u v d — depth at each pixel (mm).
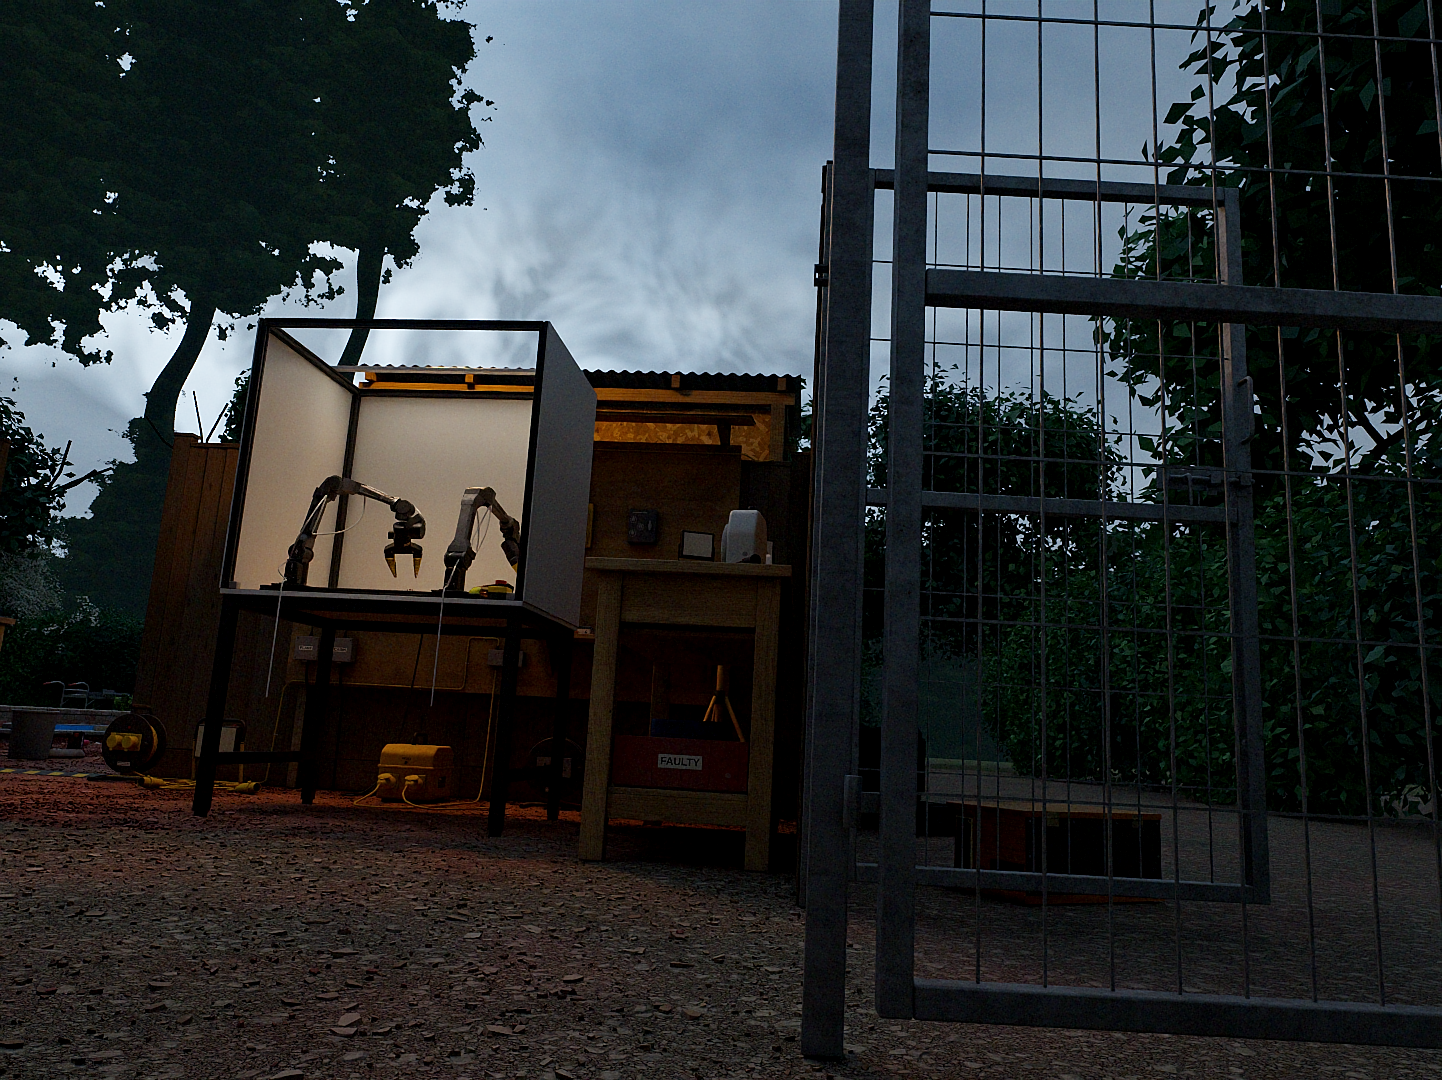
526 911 2065
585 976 1563
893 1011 1134
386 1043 1186
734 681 5156
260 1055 1122
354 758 5227
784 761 5056
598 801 2970
